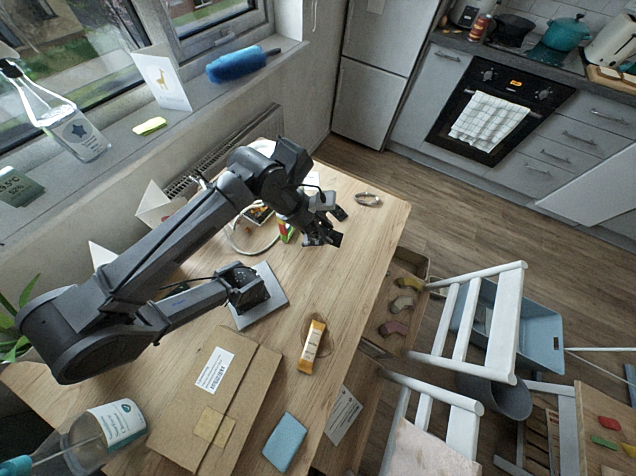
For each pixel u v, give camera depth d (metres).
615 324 1.441
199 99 0.813
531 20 1.405
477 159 1.685
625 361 1.329
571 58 1.249
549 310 1.225
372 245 0.720
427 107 1.610
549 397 1.199
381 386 0.774
